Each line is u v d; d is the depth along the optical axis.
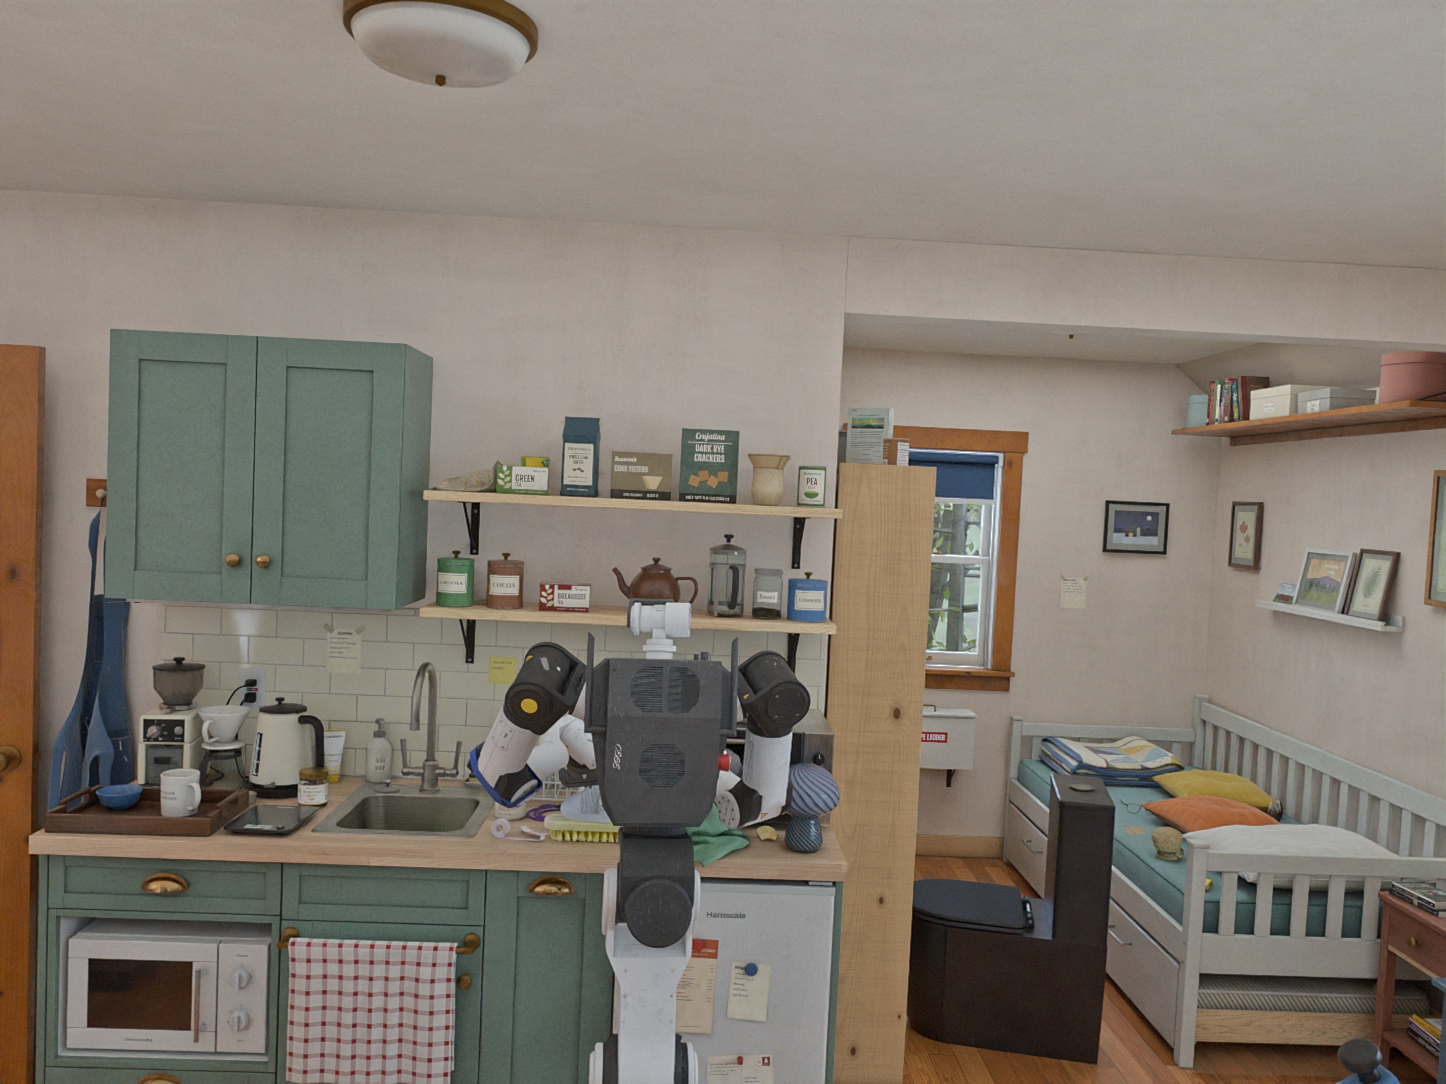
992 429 5.469
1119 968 4.044
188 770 2.721
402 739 2.998
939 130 2.197
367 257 3.076
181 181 2.860
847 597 3.250
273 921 2.572
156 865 2.557
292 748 2.902
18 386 2.920
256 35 1.878
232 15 1.800
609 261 3.099
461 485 2.995
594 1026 2.610
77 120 2.391
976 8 1.649
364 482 2.795
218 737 2.907
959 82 1.941
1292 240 2.934
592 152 2.448
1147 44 1.747
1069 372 5.468
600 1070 2.072
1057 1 1.614
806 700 2.108
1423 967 3.288
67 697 3.107
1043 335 4.753
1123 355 5.250
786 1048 2.587
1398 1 1.564
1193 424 5.186
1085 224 2.869
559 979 2.610
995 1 1.623
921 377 5.444
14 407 2.922
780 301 3.120
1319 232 2.840
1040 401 5.470
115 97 2.229
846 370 5.430
